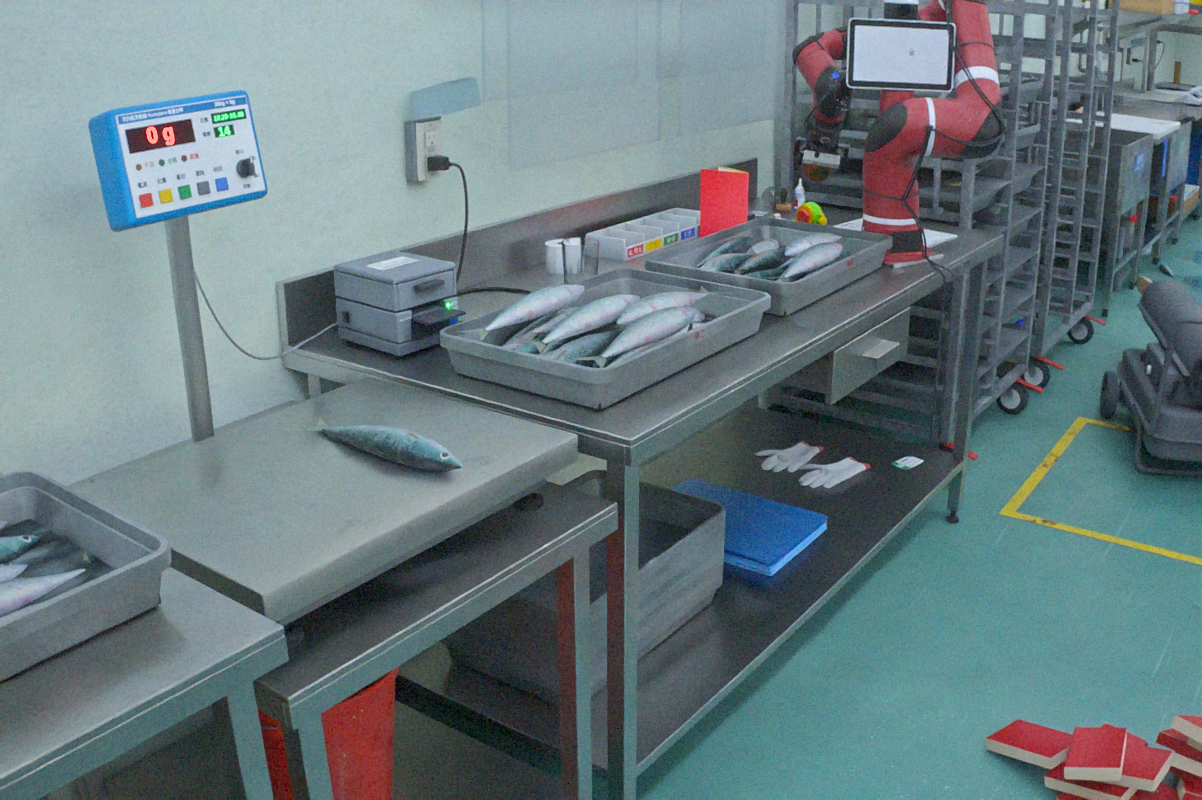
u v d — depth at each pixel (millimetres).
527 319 2072
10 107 1620
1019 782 2270
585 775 1936
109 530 1319
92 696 1091
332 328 2252
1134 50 8019
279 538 1432
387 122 2292
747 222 2842
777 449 3406
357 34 2175
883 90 2717
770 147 3621
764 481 3197
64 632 1150
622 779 2014
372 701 1769
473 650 2269
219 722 1254
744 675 2341
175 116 1622
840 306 2431
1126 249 6008
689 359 2043
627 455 1762
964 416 3289
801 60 2801
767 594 2621
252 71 1992
